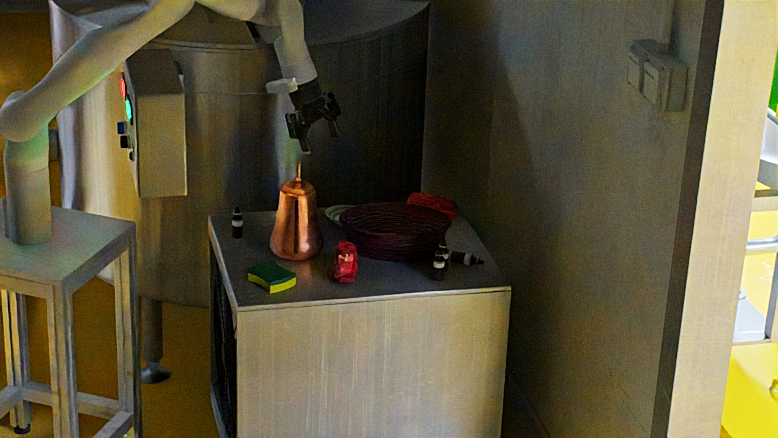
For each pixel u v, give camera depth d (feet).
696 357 9.391
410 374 11.101
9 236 11.203
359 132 12.452
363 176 12.655
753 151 8.873
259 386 10.853
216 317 11.947
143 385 13.366
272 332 10.697
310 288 10.839
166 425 12.801
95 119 12.447
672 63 8.988
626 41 9.841
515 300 12.455
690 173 8.999
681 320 9.264
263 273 10.827
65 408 11.086
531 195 11.884
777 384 11.602
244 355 10.722
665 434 9.620
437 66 14.328
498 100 12.554
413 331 10.956
